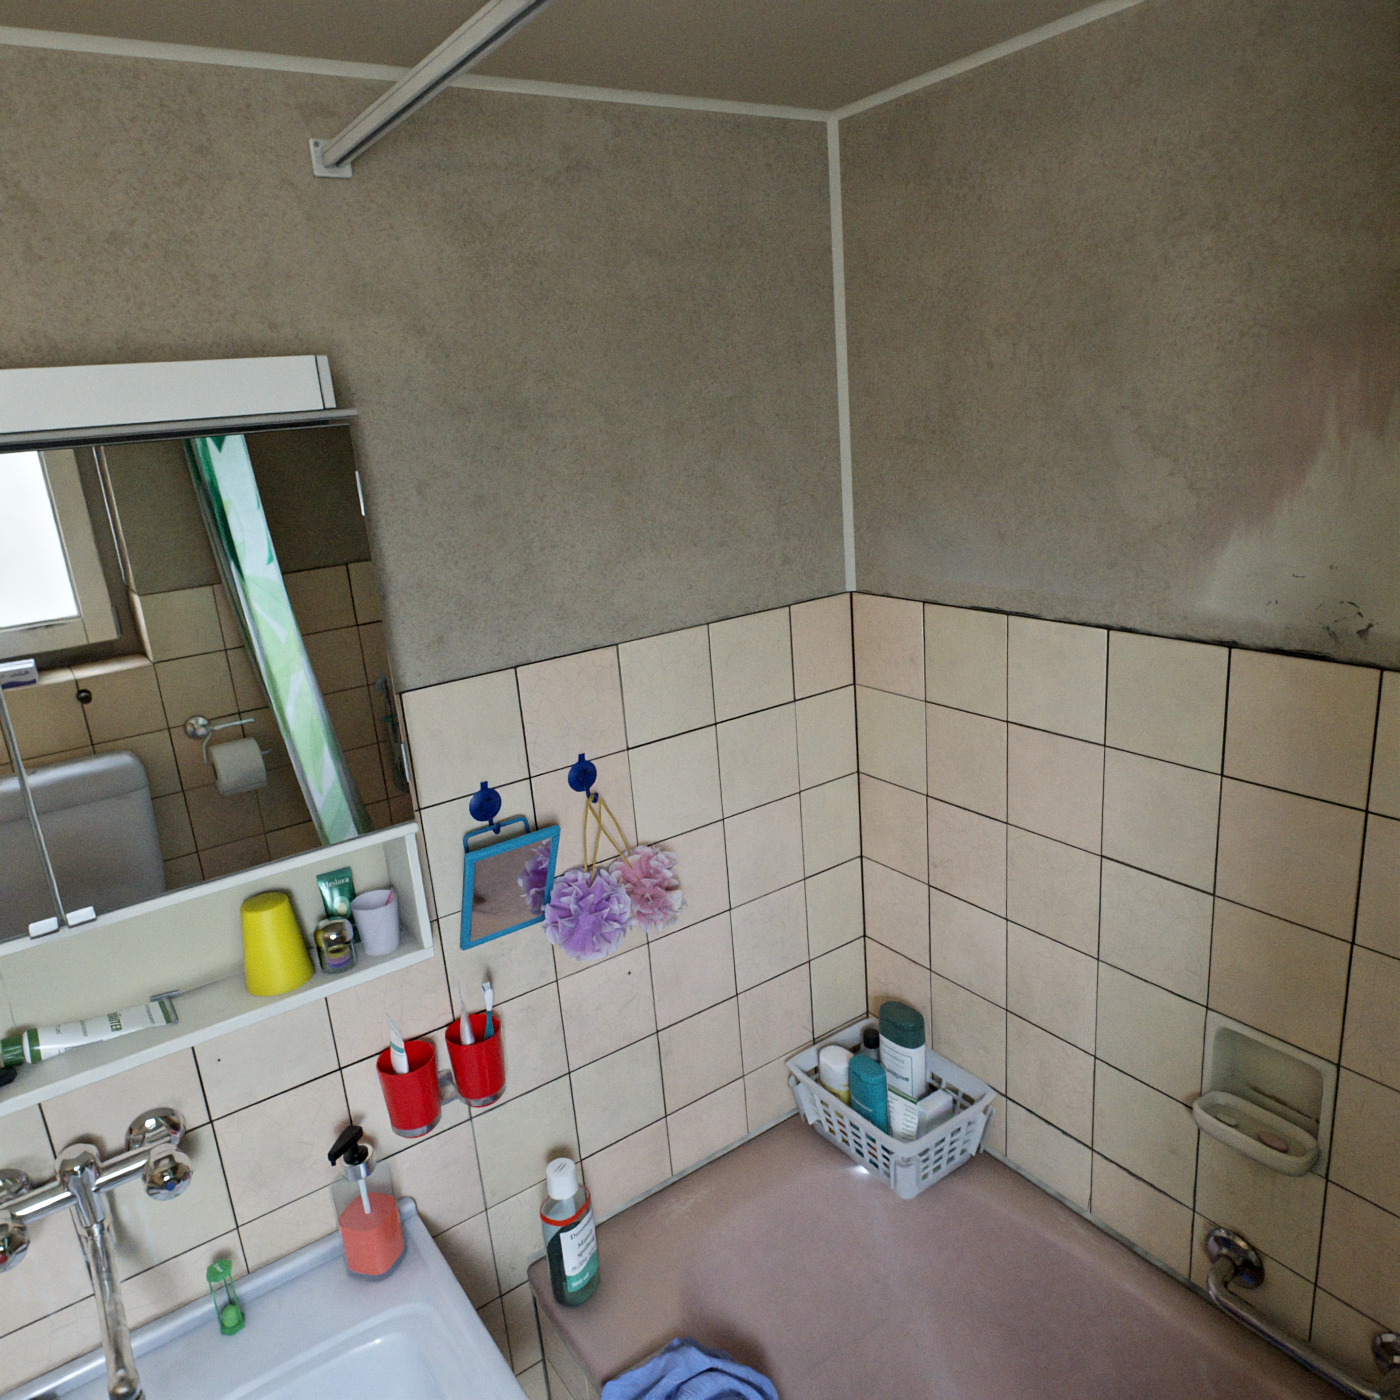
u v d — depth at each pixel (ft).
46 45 3.134
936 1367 5.271
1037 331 4.164
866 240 4.798
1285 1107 4.164
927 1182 5.200
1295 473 3.474
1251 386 3.529
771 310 4.808
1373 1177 3.777
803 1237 5.312
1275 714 3.694
